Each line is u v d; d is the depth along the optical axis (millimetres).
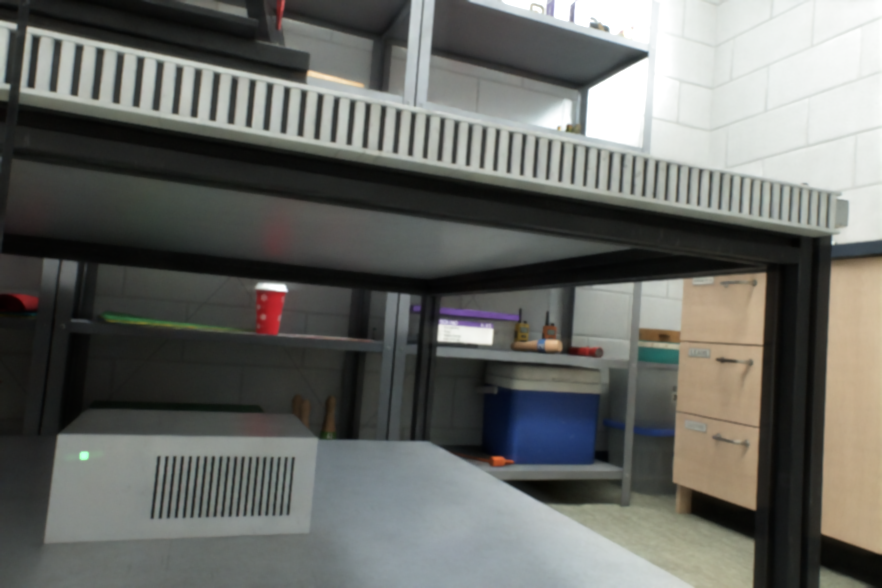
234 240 1305
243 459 933
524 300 2685
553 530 1080
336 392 2390
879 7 2367
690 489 2254
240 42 522
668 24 2998
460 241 1069
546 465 2261
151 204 947
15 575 746
